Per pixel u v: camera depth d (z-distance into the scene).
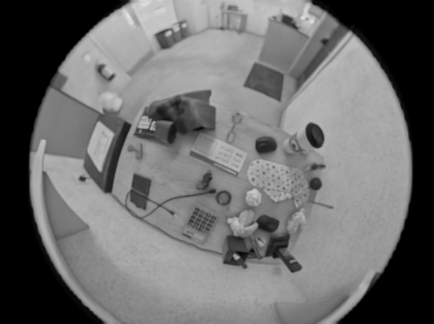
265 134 0.387
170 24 0.702
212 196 0.377
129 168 0.380
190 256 0.318
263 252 0.366
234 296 0.174
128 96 1.164
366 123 0.123
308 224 0.362
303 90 0.679
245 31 1.260
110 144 0.350
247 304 0.141
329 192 0.311
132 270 0.141
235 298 0.166
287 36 0.481
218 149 0.382
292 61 0.887
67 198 0.117
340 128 0.288
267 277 0.274
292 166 0.382
